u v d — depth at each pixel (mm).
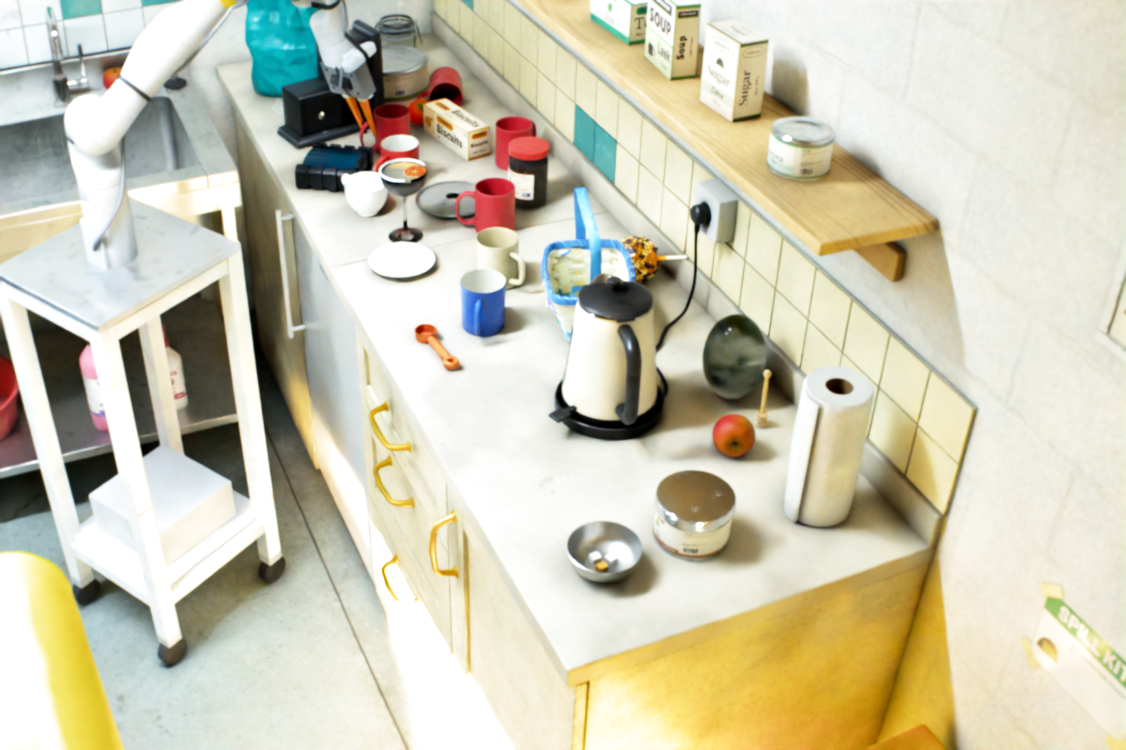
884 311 1934
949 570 1920
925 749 1969
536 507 1986
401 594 2716
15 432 3156
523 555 1901
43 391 2644
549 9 2364
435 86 3064
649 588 1852
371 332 2352
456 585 2233
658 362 2299
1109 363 1520
